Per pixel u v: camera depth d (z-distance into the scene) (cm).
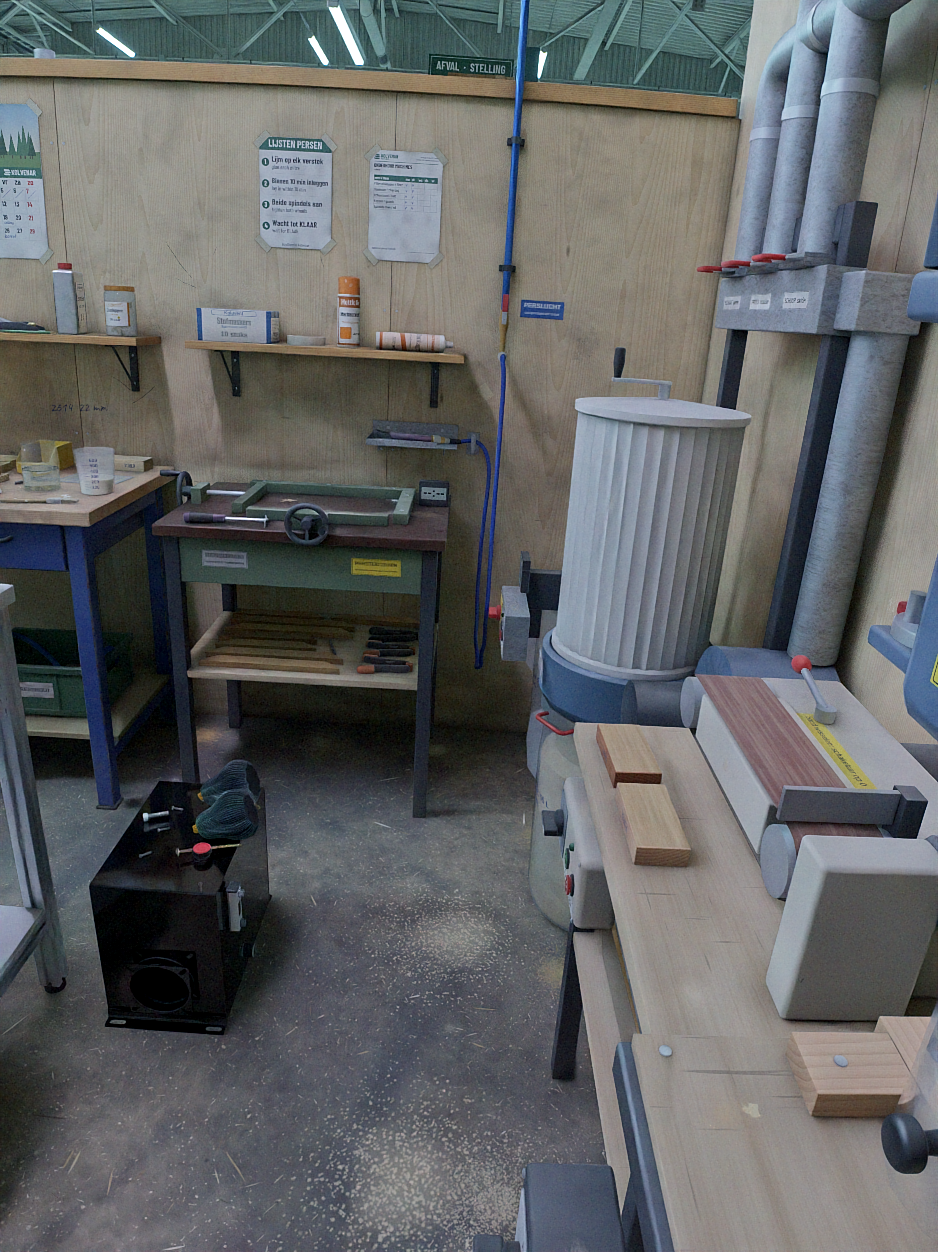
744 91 222.7
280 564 213.0
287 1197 133.4
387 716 292.1
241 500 223.9
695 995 82.2
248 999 172.9
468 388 251.6
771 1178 46.7
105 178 229.9
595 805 114.7
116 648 252.1
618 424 155.6
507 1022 171.7
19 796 152.2
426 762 233.6
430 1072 158.8
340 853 222.5
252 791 177.4
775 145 162.5
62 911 193.6
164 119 224.6
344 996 175.6
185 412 254.0
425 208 233.1
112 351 247.3
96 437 256.6
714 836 108.9
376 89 220.8
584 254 237.9
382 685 225.1
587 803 120.7
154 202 232.3
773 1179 46.7
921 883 73.5
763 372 200.1
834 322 132.6
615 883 98.6
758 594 196.3
